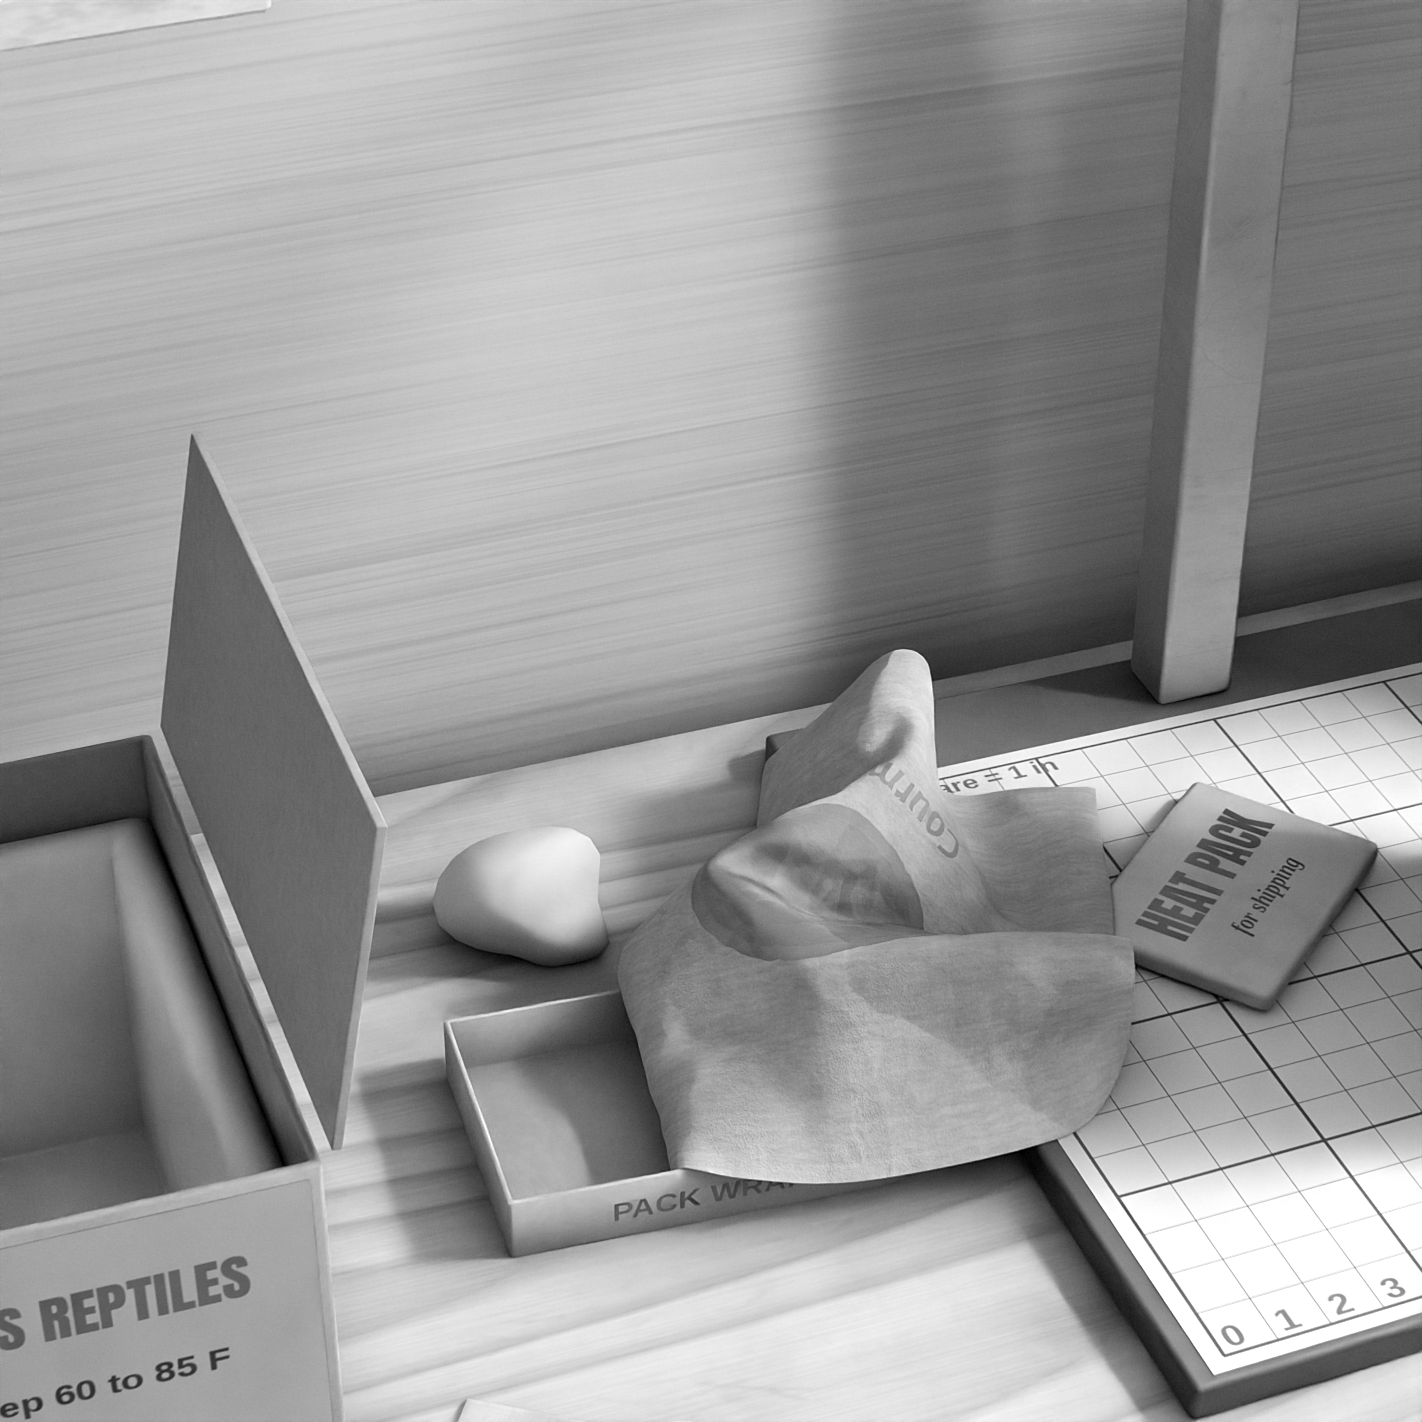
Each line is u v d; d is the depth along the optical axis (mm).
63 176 1396
